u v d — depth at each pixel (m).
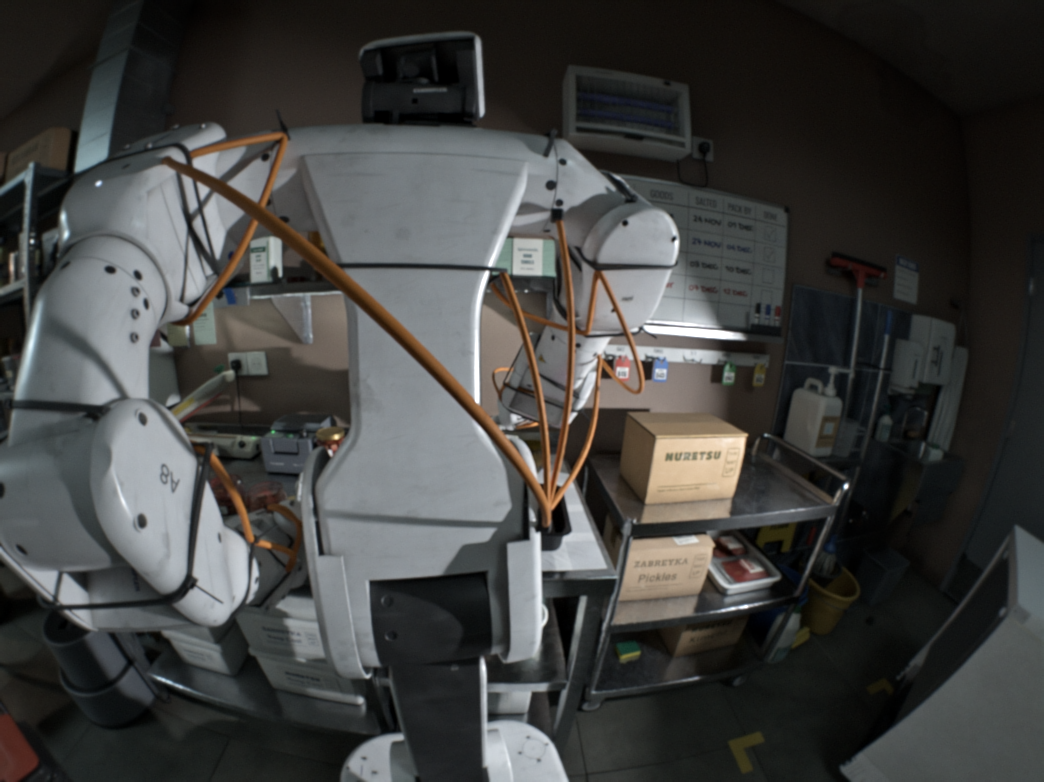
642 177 1.095
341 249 0.281
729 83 0.996
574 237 0.363
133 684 0.810
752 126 1.042
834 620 1.234
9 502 0.096
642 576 1.045
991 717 0.276
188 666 0.933
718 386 1.314
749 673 1.104
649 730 1.024
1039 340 0.744
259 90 0.984
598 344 0.487
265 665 0.910
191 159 0.201
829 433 1.142
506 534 0.351
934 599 1.224
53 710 0.608
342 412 1.323
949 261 1.137
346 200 0.275
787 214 1.114
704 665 1.128
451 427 0.324
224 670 0.943
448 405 0.321
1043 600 0.282
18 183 0.600
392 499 0.322
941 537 1.352
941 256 1.134
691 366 1.293
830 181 1.083
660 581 1.053
